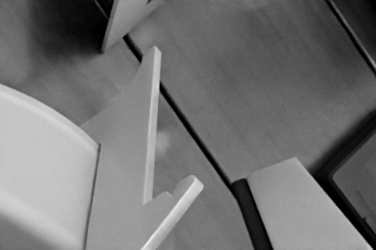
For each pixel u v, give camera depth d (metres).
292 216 0.082
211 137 0.446
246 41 0.467
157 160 0.431
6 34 0.412
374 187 0.454
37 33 0.418
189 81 0.448
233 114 0.455
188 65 0.449
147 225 0.085
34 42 0.417
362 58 0.498
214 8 0.463
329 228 0.078
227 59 0.460
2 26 0.412
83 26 0.429
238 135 0.453
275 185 0.089
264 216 0.084
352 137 0.481
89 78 0.425
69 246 0.091
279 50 0.475
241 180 0.093
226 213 0.441
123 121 0.111
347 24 0.498
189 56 0.451
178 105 0.442
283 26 0.479
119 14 0.392
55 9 0.425
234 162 0.449
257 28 0.472
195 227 0.432
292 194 0.086
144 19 0.444
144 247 0.082
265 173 0.092
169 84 0.442
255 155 0.455
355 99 0.490
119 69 0.432
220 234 0.437
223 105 0.453
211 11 0.462
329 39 0.491
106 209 0.095
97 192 0.100
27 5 0.419
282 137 0.464
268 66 0.470
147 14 0.441
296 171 0.090
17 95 0.105
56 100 0.415
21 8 0.417
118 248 0.086
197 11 0.458
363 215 0.447
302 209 0.083
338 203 0.453
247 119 0.458
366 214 0.448
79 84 0.422
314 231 0.079
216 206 0.440
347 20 0.499
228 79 0.458
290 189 0.087
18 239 0.089
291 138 0.467
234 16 0.467
